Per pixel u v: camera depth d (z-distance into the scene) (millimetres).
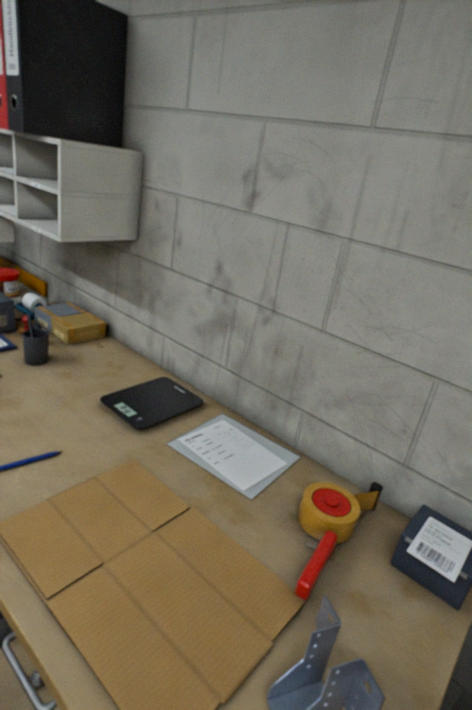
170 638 592
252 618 636
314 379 983
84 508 774
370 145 801
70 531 724
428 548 724
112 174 1154
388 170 789
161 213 1203
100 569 670
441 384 803
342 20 790
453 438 808
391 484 909
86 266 1502
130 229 1259
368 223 832
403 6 723
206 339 1185
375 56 766
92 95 1134
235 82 964
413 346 823
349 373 922
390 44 747
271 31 884
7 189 1415
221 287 1112
